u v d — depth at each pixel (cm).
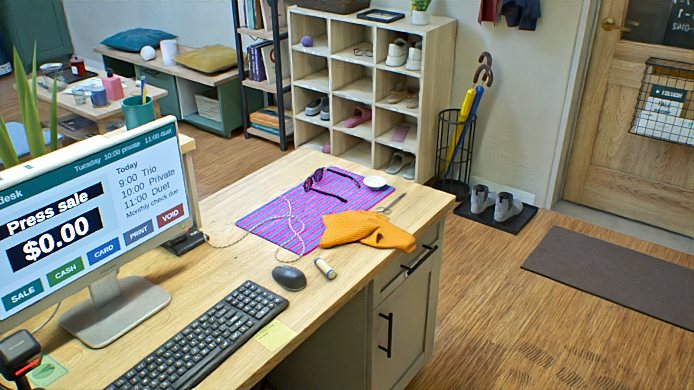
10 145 246.5
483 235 304.9
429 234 187.6
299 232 168.6
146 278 152.1
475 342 238.1
